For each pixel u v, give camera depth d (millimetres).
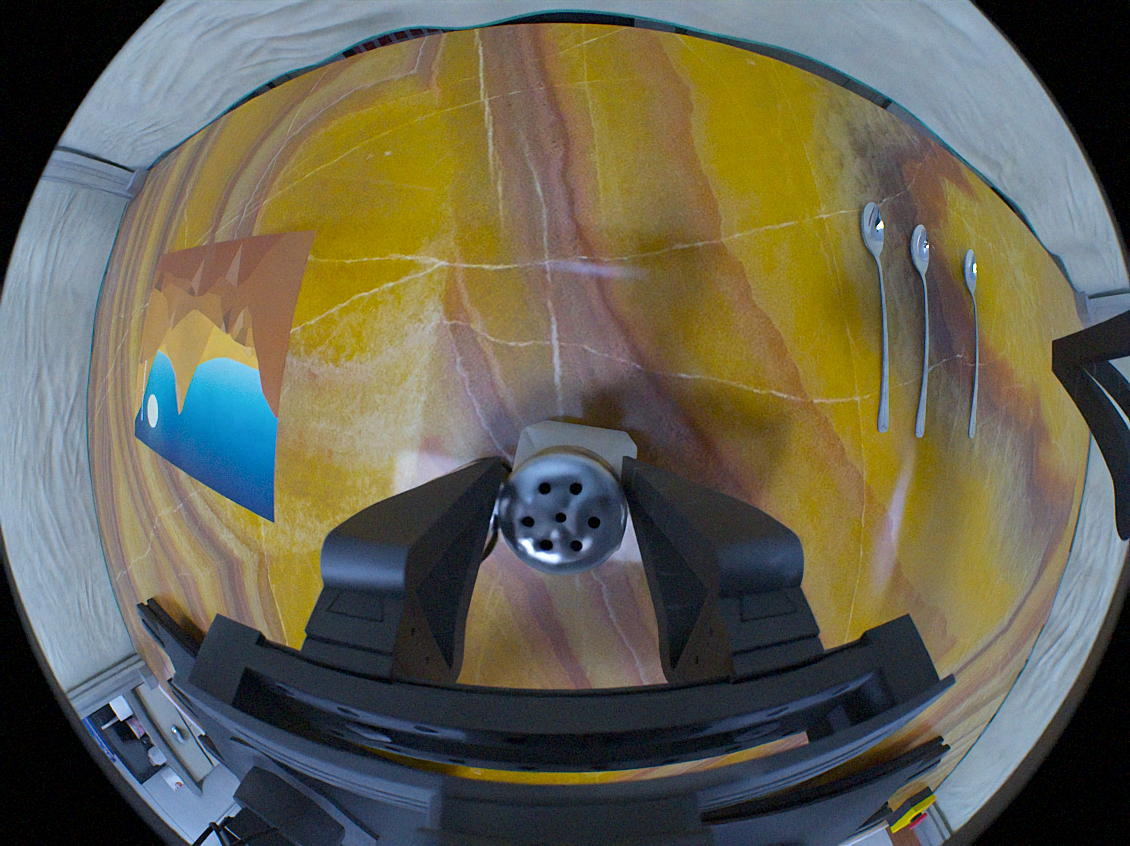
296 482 234
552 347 216
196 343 240
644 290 211
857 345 201
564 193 211
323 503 233
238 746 211
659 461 215
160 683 310
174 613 269
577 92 206
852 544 207
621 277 211
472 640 229
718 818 209
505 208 214
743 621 65
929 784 200
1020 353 181
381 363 224
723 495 99
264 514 239
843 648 59
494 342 218
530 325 216
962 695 197
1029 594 183
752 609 66
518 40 205
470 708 52
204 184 236
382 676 54
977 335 183
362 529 75
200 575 255
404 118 216
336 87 219
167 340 245
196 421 243
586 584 221
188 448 246
